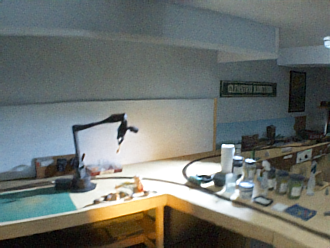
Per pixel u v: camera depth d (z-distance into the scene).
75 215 1.485
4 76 1.838
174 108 2.660
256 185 1.929
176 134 2.714
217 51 2.868
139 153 2.520
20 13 1.182
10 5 1.150
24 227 1.332
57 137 2.099
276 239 1.277
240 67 3.105
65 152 2.149
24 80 1.923
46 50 1.979
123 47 2.318
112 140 2.359
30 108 1.956
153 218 2.730
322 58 2.901
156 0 1.564
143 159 2.551
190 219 3.005
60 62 2.051
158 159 2.639
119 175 2.149
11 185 1.818
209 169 2.327
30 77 1.944
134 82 2.421
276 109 3.582
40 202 1.572
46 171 2.008
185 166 2.392
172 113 2.656
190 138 2.815
